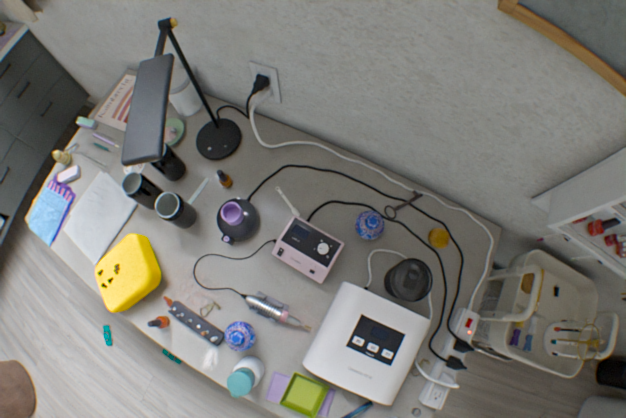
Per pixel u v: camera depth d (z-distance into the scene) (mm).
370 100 505
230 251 642
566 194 376
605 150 286
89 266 630
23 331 1229
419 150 567
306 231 593
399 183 679
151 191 611
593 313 524
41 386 1129
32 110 1098
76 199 689
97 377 1178
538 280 482
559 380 1116
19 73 923
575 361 509
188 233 656
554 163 378
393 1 301
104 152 733
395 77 423
